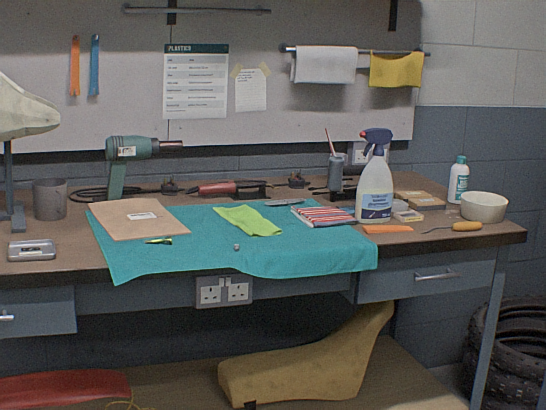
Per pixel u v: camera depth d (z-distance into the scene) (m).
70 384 2.349
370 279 2.014
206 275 1.848
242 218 2.105
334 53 2.412
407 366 2.672
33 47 2.154
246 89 2.430
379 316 2.442
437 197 2.431
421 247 2.021
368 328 2.438
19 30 2.124
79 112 2.263
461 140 2.823
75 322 1.757
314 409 2.374
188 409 2.332
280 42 2.424
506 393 2.612
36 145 2.243
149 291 1.849
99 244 1.858
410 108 2.664
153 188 2.362
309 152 2.614
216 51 2.358
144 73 2.299
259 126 2.484
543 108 2.925
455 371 3.079
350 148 2.637
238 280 1.877
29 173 2.294
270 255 1.862
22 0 2.100
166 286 1.862
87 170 2.359
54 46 2.176
